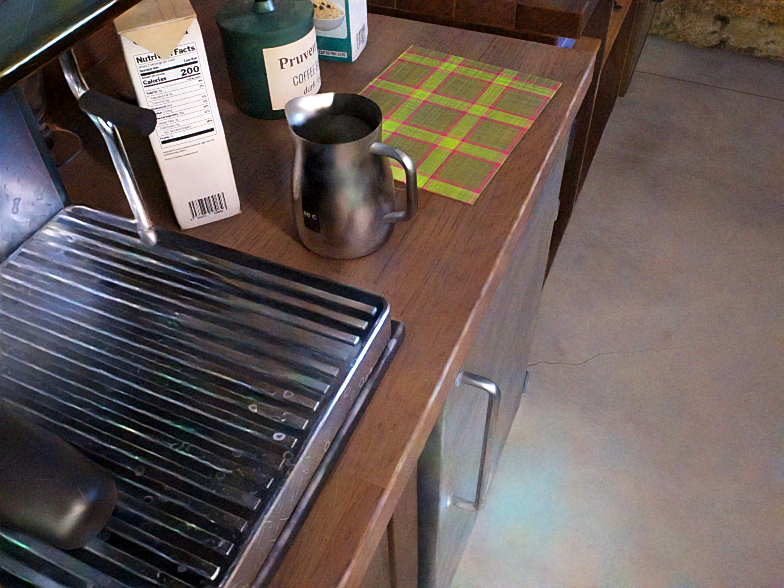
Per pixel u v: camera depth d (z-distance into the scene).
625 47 2.135
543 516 1.380
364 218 0.570
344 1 0.774
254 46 0.688
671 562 1.307
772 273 1.819
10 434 0.227
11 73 0.231
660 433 1.501
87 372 0.439
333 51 0.824
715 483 1.416
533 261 0.913
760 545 1.322
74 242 0.521
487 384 0.619
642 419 1.526
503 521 1.376
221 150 0.591
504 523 1.373
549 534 1.354
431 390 0.506
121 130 0.748
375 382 0.441
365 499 0.449
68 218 0.495
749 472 1.429
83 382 0.394
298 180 0.562
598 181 2.098
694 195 2.044
